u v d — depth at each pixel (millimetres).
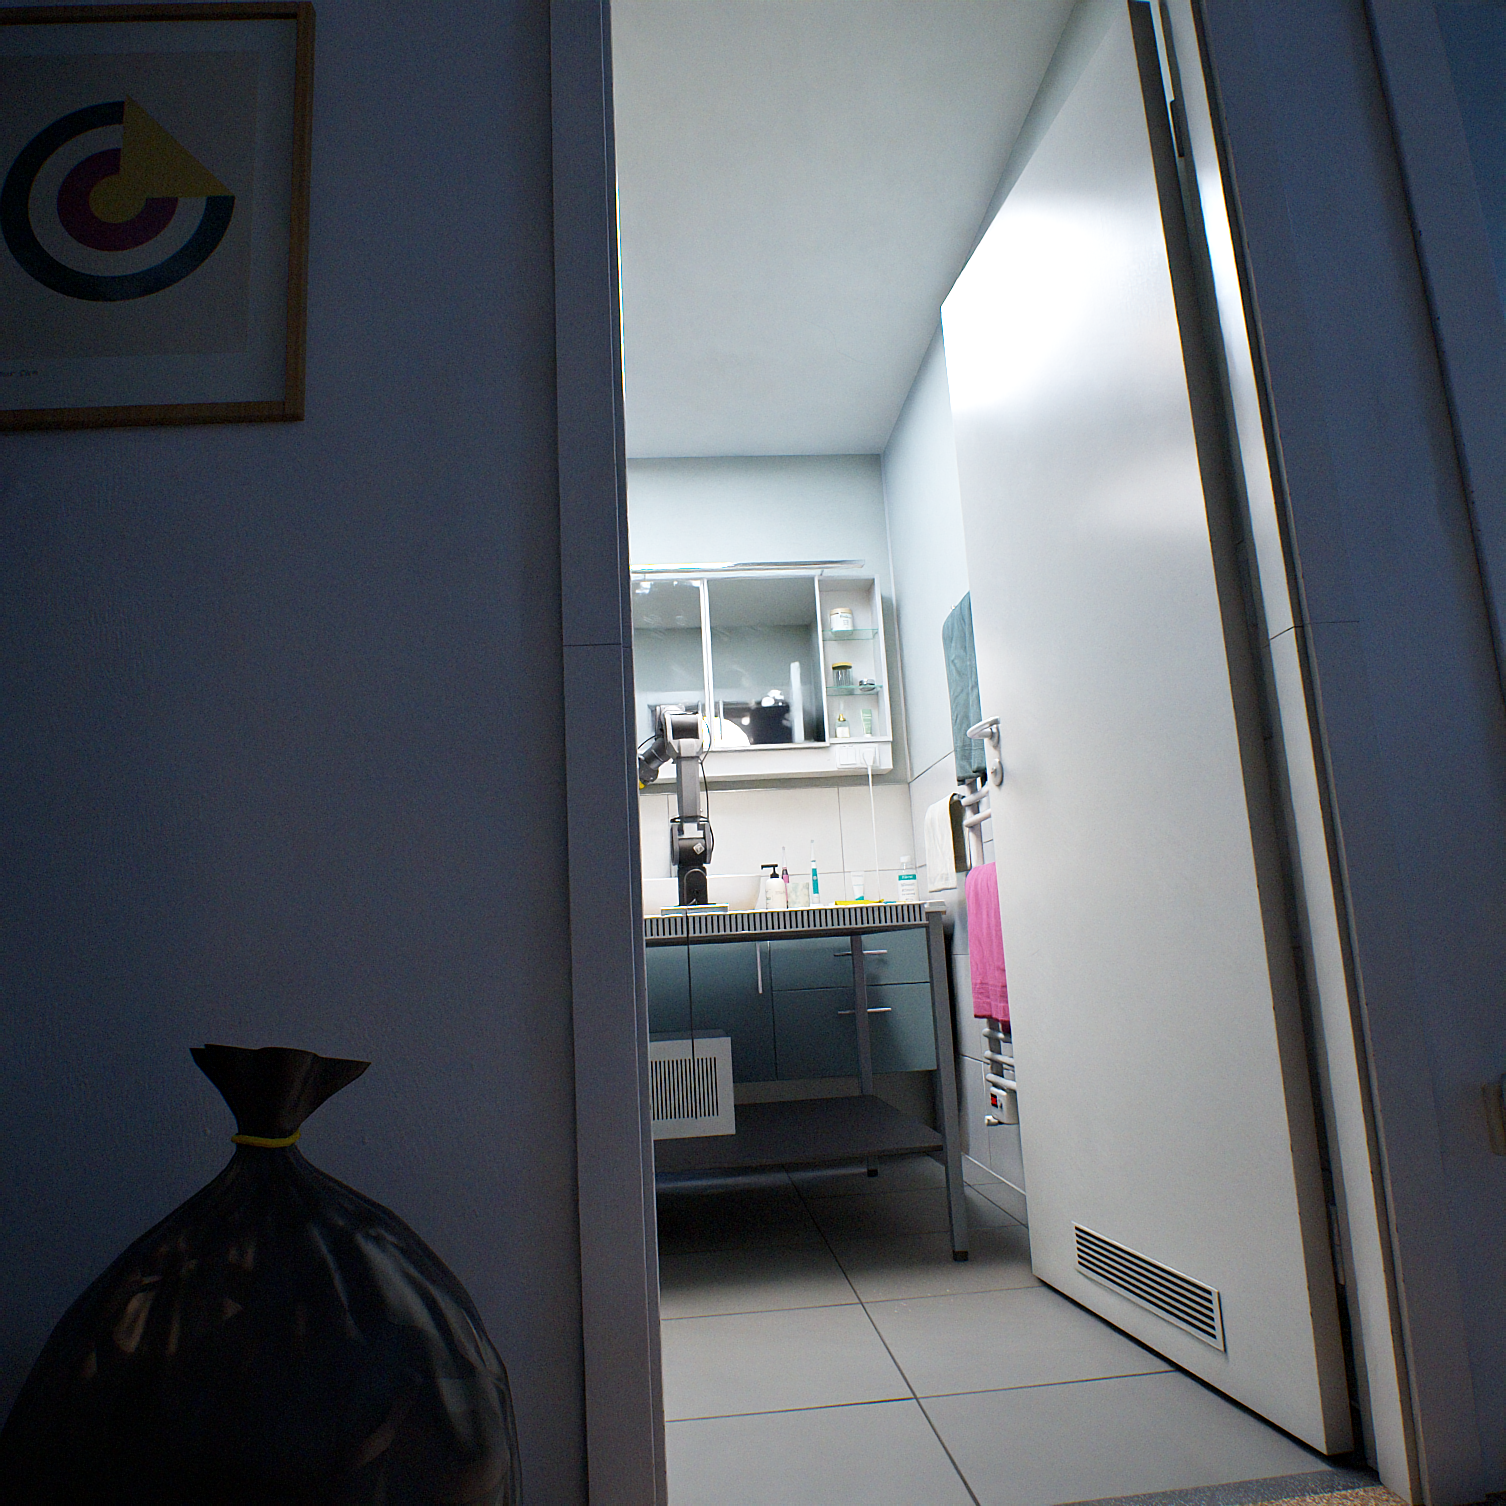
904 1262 2250
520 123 1393
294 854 1205
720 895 3349
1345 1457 1291
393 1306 866
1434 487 1402
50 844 1186
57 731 1208
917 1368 1675
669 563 4023
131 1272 844
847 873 3858
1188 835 1545
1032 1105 2064
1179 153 1588
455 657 1259
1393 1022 1251
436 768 1234
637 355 3392
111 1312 823
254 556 1262
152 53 1360
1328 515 1364
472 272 1349
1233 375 1459
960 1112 3398
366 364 1316
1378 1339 1225
